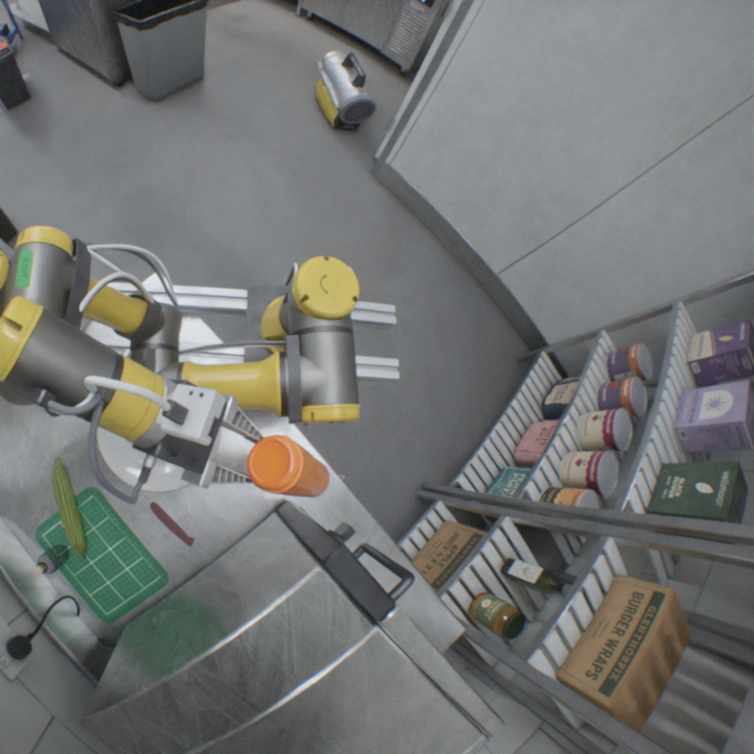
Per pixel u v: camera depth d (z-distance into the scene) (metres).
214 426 0.231
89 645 0.506
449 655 0.911
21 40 2.290
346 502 0.602
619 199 0.711
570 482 0.793
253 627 0.304
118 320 0.425
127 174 1.826
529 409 1.292
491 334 1.603
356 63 1.510
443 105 1.149
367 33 1.937
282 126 1.908
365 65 2.105
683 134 0.375
